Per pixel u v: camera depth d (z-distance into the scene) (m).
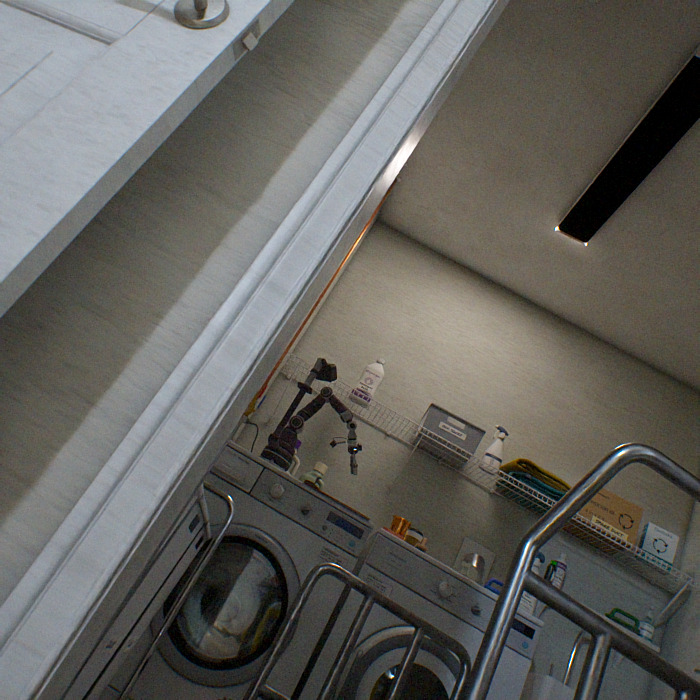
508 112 3.074
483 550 3.368
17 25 0.805
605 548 3.413
